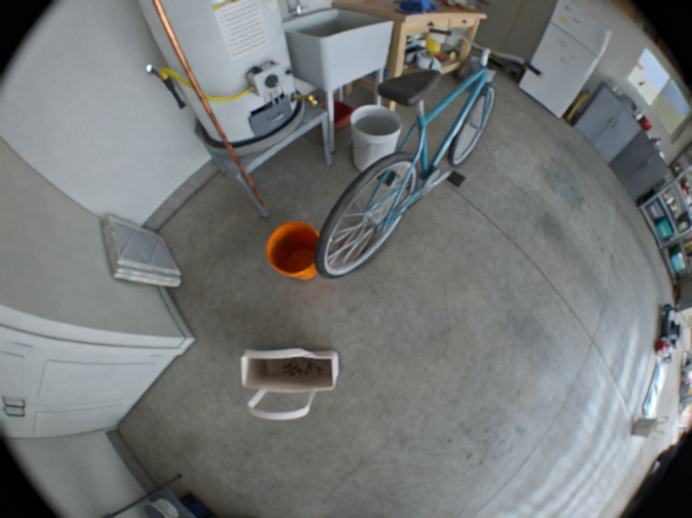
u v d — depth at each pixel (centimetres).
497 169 153.6
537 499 65.2
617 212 142.9
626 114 95.9
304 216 141.8
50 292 35.3
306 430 102.0
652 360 79.9
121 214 108.3
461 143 161.8
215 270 131.9
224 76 63.7
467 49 160.8
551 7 88.6
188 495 76.9
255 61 64.8
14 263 19.6
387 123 134.4
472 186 147.8
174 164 122.2
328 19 103.4
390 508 82.0
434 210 141.5
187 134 115.0
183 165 128.6
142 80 66.8
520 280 124.9
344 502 84.9
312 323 121.3
